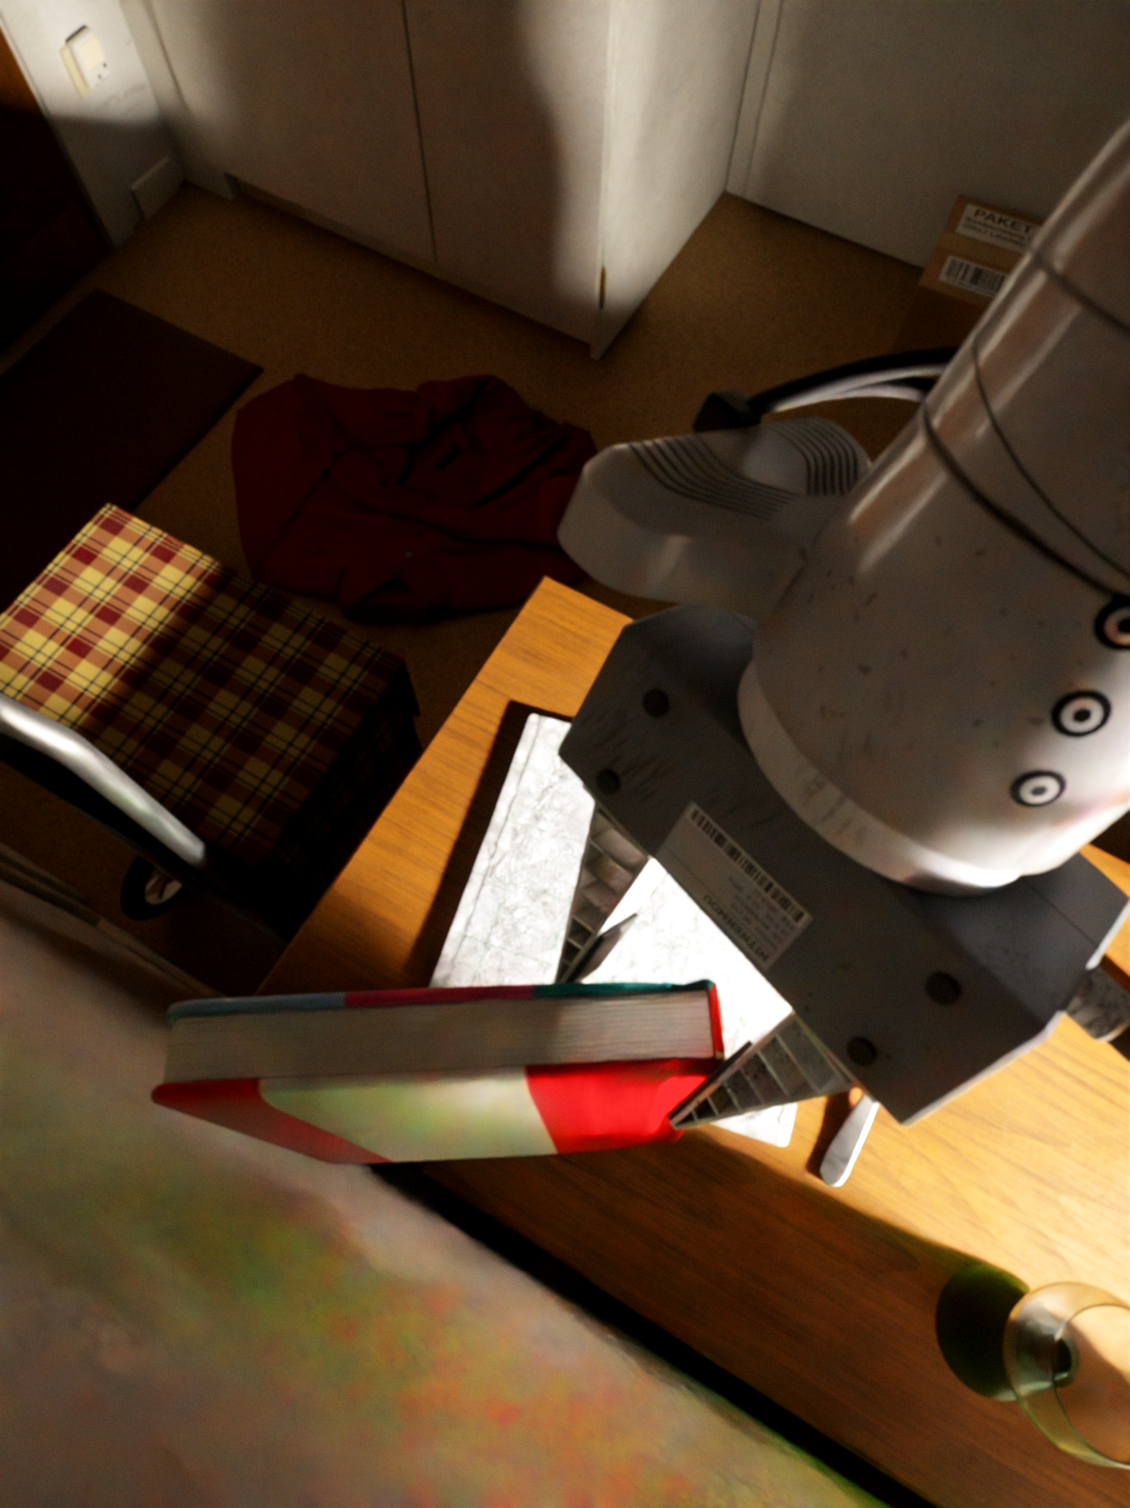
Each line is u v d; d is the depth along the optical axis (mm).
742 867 196
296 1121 301
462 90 1471
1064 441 126
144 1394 165
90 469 1710
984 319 144
